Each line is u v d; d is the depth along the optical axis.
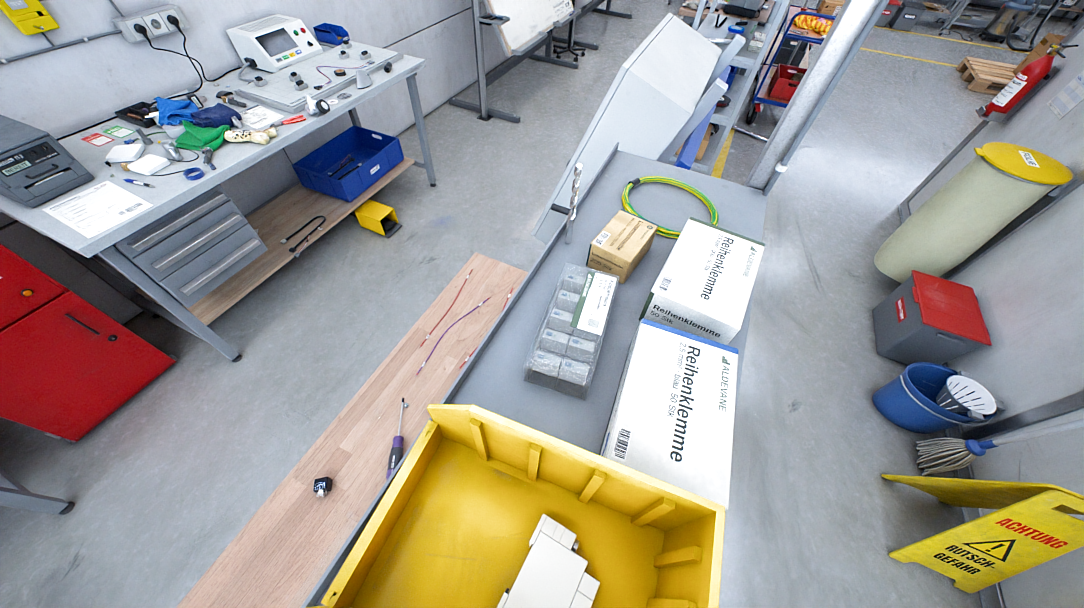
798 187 3.173
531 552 0.299
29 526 1.485
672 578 0.276
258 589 0.712
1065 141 1.911
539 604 0.280
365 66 2.108
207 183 1.479
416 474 0.331
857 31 0.488
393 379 0.987
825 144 3.645
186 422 1.758
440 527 0.322
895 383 1.853
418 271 2.401
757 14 3.170
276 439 1.729
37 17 1.434
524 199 2.906
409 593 0.294
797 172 3.316
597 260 0.520
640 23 5.661
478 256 1.278
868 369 2.102
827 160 3.464
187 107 1.709
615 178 0.680
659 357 0.383
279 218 2.354
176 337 2.031
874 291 2.472
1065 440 1.435
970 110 4.275
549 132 3.551
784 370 2.074
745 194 0.668
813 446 1.820
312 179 2.450
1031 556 1.294
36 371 1.453
